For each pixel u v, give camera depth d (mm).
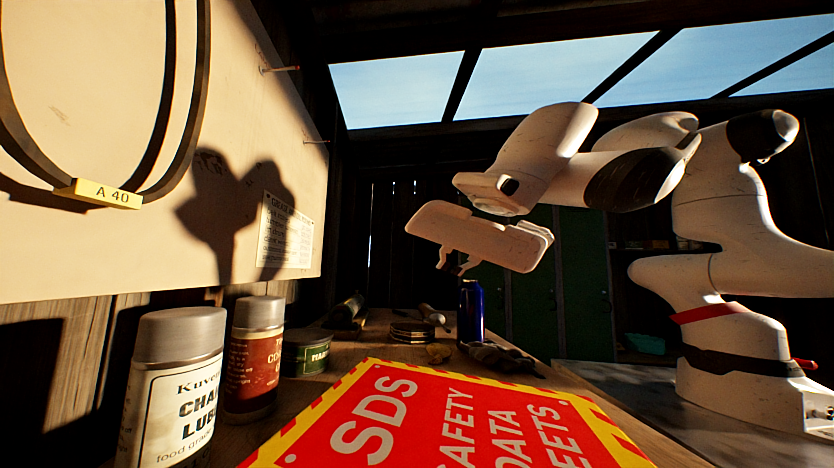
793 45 1055
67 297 183
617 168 264
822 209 1309
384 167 2105
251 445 246
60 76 175
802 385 369
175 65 265
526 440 209
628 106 1378
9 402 221
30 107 161
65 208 180
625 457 192
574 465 183
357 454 188
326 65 876
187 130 241
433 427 223
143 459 174
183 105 277
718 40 1021
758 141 373
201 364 200
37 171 140
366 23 878
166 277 264
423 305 1014
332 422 227
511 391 294
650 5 819
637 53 1038
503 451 195
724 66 1167
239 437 257
